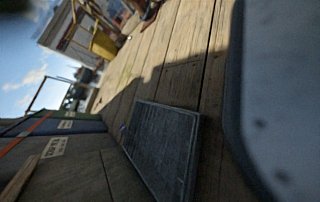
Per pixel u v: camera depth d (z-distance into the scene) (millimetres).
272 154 69
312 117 62
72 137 625
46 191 229
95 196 246
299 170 59
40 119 739
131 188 294
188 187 216
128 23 1554
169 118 416
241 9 122
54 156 432
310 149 59
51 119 801
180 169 312
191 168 224
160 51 700
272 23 93
